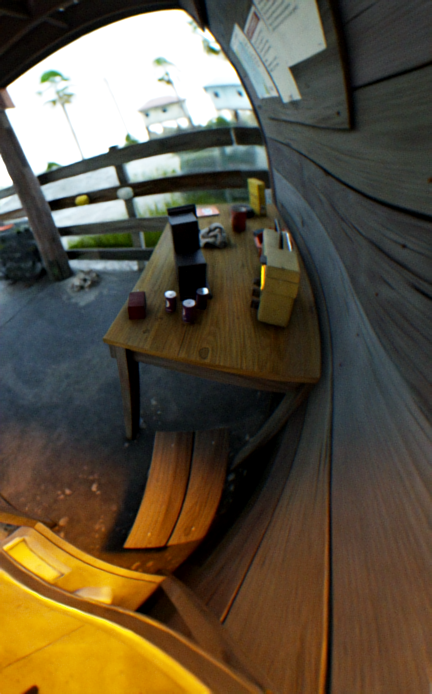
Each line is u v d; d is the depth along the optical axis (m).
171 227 0.572
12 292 2.845
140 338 0.539
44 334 1.890
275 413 0.239
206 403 0.763
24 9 0.726
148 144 1.317
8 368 1.709
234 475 0.337
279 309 0.266
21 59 1.342
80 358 1.486
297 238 0.374
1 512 0.392
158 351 0.476
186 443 0.427
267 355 0.263
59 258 2.440
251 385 0.300
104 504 0.623
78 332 1.724
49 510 0.697
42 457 0.975
